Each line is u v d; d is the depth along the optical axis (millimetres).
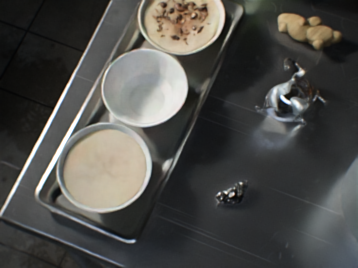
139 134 938
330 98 955
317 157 921
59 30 1956
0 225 1733
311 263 865
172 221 889
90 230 886
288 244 875
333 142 929
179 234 882
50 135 940
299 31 971
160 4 968
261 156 922
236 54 985
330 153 922
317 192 901
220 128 940
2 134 1831
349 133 934
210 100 957
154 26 955
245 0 1021
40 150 932
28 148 1814
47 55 1924
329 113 946
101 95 960
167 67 934
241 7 993
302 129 937
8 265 1692
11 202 903
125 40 984
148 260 869
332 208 892
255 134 935
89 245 879
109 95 915
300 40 975
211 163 920
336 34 969
